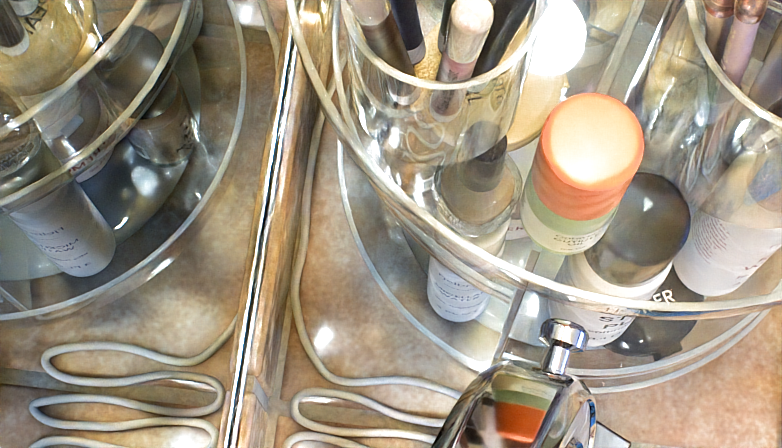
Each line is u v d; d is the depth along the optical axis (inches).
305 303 29.91
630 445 28.68
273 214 27.32
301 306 29.89
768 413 29.91
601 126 16.34
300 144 28.61
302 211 30.29
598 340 26.53
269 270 27.04
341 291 30.03
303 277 30.05
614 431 29.62
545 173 16.57
